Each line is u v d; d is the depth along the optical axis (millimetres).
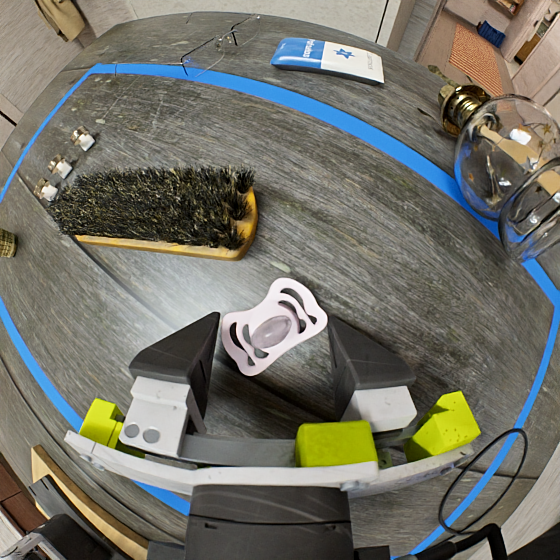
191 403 82
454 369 143
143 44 209
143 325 153
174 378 81
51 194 168
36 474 113
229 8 276
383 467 78
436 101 176
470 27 1382
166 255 160
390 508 126
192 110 178
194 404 86
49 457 132
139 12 288
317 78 180
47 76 588
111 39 227
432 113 173
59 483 114
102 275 159
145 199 131
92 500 126
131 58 203
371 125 170
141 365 82
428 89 179
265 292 154
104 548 92
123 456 57
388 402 78
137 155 173
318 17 253
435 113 173
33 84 535
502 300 148
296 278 155
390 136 169
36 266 164
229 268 157
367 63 164
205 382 106
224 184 133
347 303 152
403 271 154
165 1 257
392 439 80
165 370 82
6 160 197
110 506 128
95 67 209
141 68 196
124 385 148
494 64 1197
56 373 149
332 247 157
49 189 165
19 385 146
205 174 132
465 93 118
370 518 125
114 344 152
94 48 228
